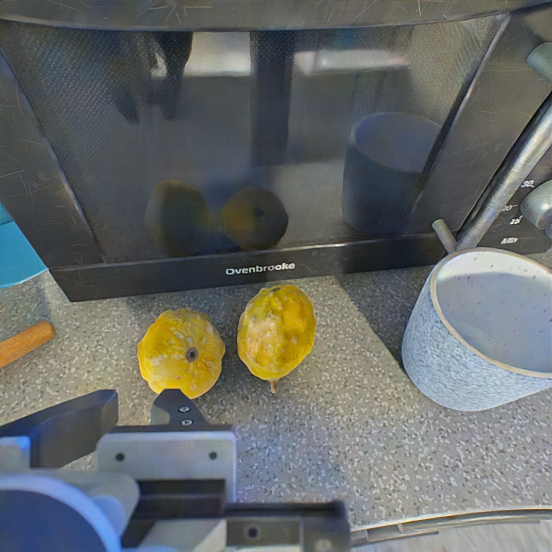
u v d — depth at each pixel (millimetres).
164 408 170
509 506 273
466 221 338
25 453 124
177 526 112
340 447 288
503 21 211
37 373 314
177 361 253
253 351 279
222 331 343
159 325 270
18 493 93
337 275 388
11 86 195
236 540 115
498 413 309
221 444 122
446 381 274
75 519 93
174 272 325
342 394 312
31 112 206
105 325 342
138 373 316
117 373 316
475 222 274
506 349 321
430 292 263
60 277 309
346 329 350
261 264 335
